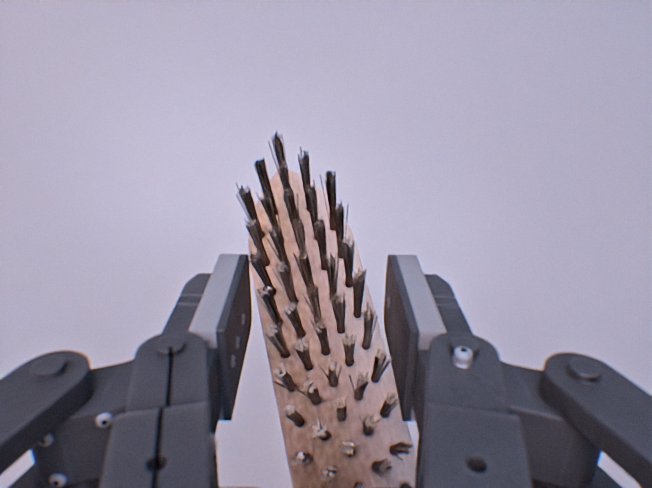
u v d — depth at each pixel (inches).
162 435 2.59
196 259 15.56
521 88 15.79
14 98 16.02
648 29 15.86
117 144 15.86
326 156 15.73
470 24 15.96
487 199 15.55
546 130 15.68
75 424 3.28
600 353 15.16
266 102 15.88
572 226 15.45
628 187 15.51
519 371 3.69
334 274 5.28
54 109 15.97
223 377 4.02
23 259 15.64
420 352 3.88
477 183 15.59
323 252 5.75
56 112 15.96
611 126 15.65
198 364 3.42
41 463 3.37
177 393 3.16
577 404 3.12
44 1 16.24
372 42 15.97
